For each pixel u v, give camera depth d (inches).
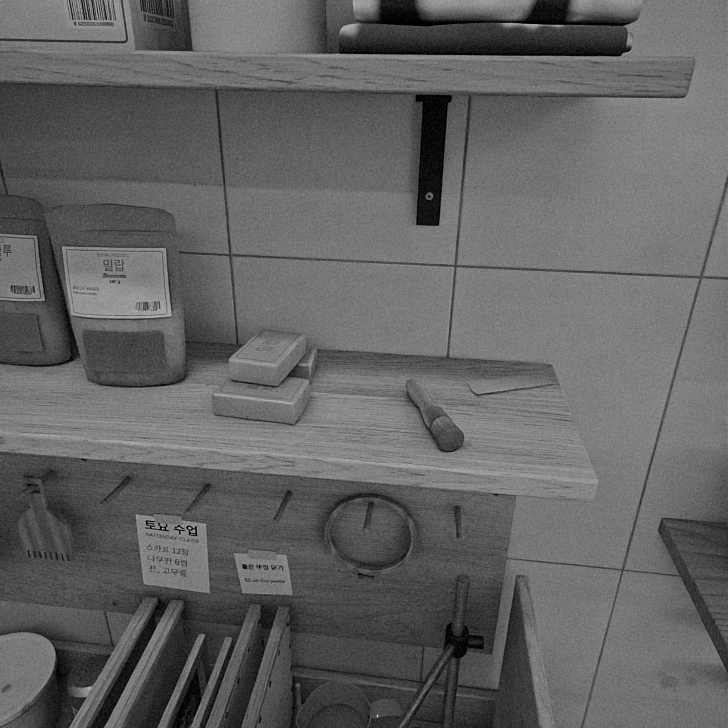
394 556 31.51
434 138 22.85
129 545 33.46
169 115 23.98
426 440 20.58
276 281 26.46
